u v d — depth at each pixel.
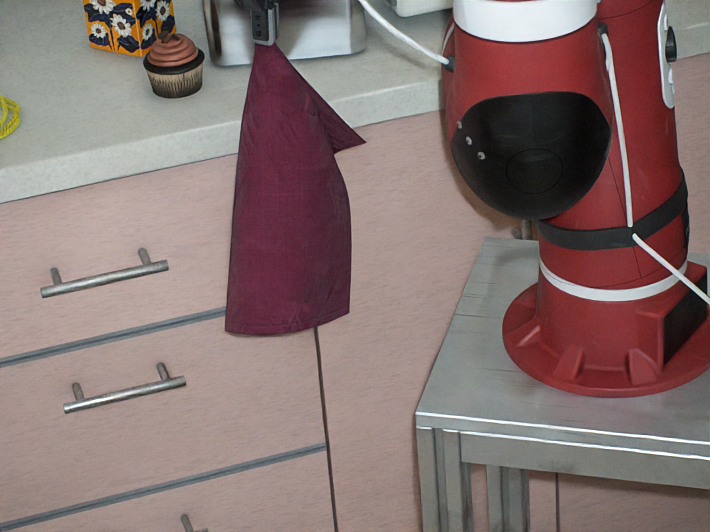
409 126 1.994
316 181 1.796
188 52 1.939
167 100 1.953
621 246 1.613
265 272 1.797
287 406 2.134
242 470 2.160
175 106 1.940
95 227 1.940
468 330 1.768
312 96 1.784
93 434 2.071
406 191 2.035
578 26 1.325
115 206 1.934
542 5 1.302
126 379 2.047
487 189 1.409
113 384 2.046
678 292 1.668
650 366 1.665
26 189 1.868
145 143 1.883
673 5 2.060
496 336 1.756
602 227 1.613
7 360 1.994
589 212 1.612
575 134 1.369
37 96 1.984
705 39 2.027
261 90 1.749
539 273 1.711
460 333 1.764
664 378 1.662
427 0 2.024
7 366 1.992
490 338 1.753
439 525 1.732
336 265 1.854
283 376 2.111
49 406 2.035
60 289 1.914
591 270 1.636
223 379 2.087
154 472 2.124
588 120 1.372
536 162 1.373
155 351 2.040
